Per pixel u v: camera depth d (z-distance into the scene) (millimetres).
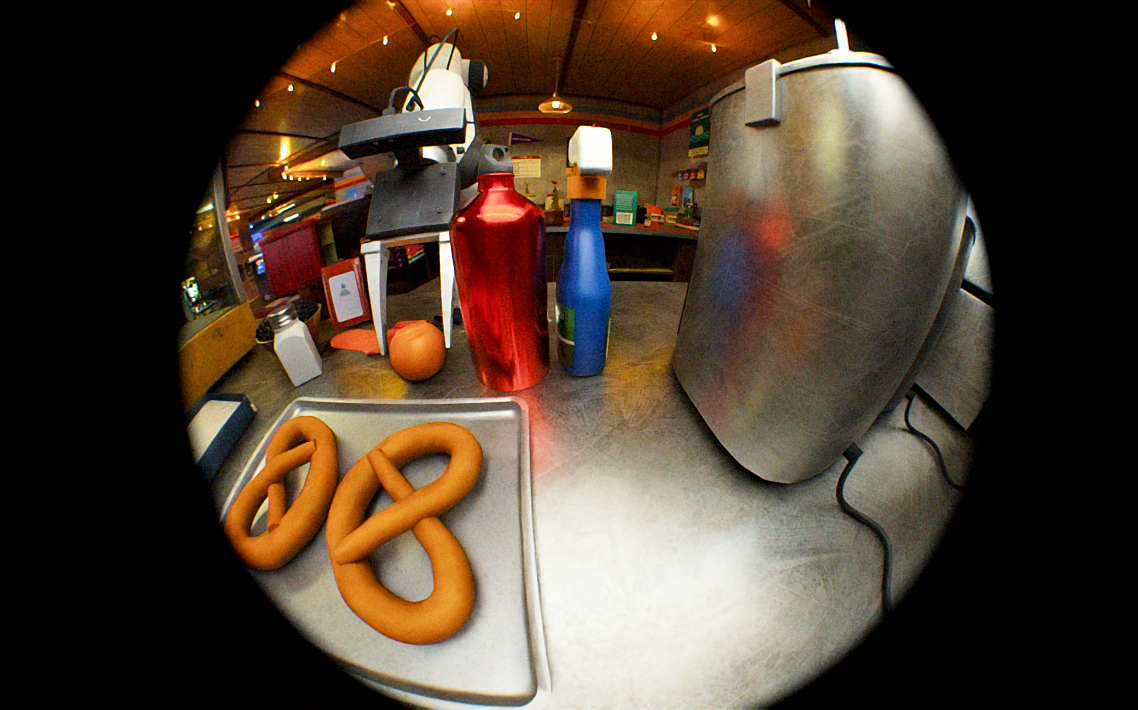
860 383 77
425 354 207
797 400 103
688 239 1562
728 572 91
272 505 59
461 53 1231
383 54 838
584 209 188
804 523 105
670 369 262
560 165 3088
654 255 2008
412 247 2265
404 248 2086
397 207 193
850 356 77
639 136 2991
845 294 73
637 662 55
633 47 1320
